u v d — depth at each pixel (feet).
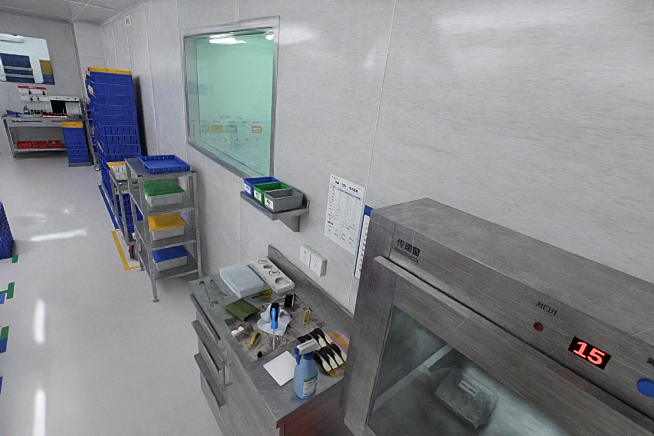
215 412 5.704
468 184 2.930
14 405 6.019
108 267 10.335
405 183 3.482
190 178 9.752
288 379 3.794
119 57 15.823
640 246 2.090
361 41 3.637
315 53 4.290
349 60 3.829
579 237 2.339
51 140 20.943
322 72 4.243
